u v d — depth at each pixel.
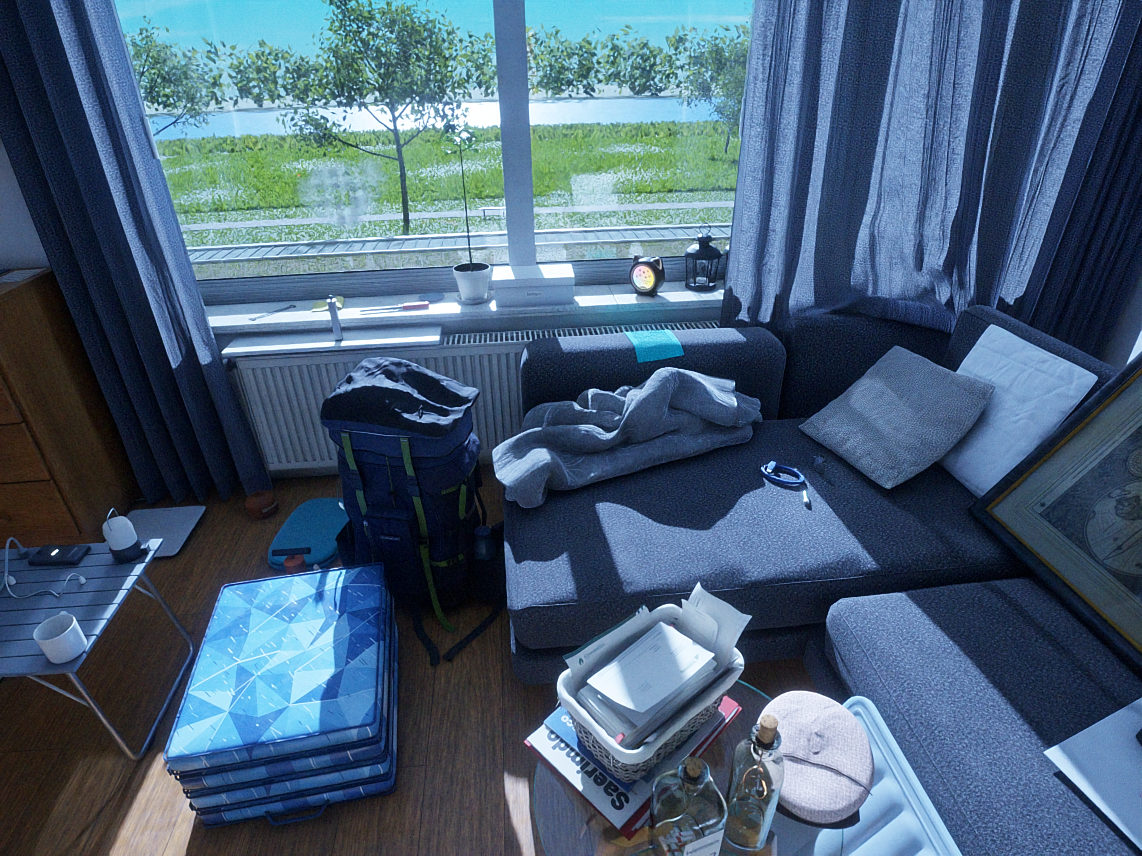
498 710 1.685
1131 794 1.005
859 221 2.200
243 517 2.443
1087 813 0.994
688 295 2.493
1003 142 2.159
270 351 2.229
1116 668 1.240
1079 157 2.194
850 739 1.032
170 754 1.290
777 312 2.375
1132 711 1.134
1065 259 2.384
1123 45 1.995
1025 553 1.513
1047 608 1.393
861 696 1.312
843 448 1.908
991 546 1.595
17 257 2.139
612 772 1.022
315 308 2.429
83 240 1.984
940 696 1.201
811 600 1.520
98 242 2.054
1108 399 1.521
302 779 1.392
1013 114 2.113
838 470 1.884
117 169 1.891
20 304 1.962
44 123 1.819
